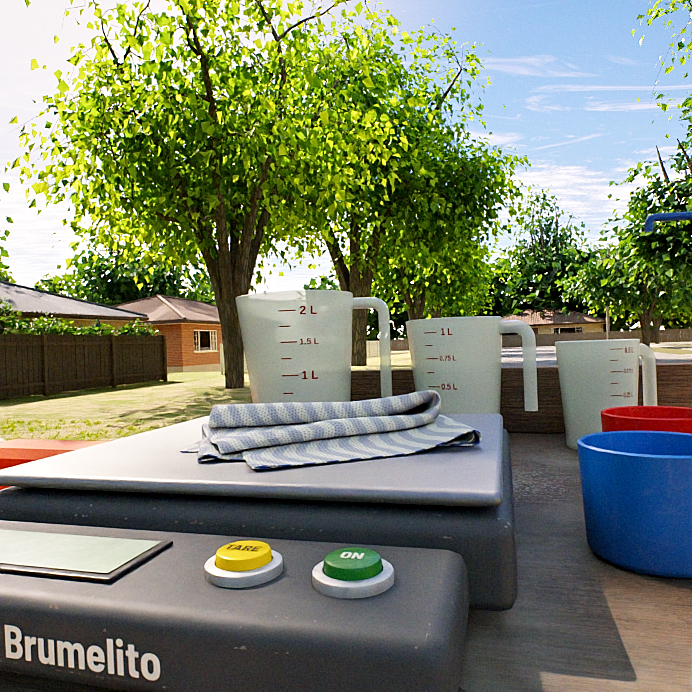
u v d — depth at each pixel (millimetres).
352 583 197
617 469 300
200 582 213
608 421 445
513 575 242
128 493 312
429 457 323
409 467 299
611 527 306
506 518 251
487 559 241
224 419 381
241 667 179
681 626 243
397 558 230
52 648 199
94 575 218
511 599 241
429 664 164
